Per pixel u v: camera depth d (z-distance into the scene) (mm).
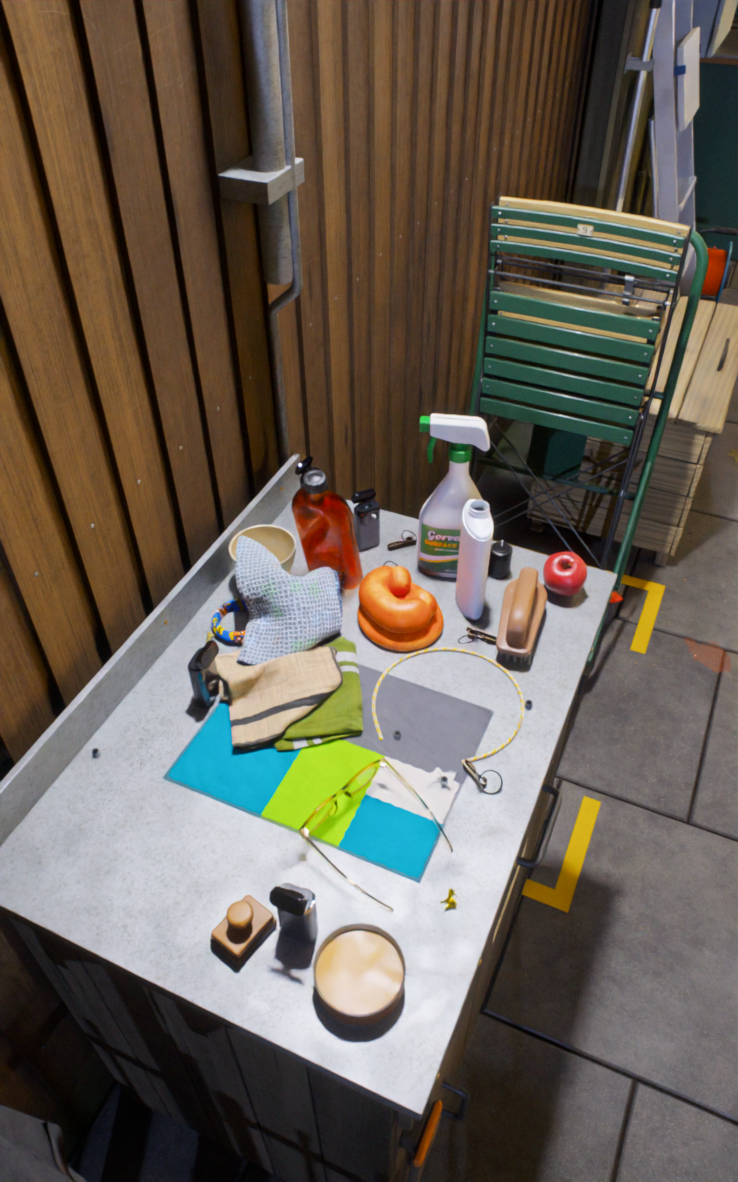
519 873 1483
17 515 957
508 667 1203
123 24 891
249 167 1125
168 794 1057
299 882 973
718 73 3809
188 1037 1067
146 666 1193
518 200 1809
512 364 2014
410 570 1349
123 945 922
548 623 1264
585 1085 1608
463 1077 1620
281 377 1366
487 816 1033
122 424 1082
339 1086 929
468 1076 1622
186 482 1257
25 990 1251
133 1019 1131
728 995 1725
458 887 968
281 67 1047
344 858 994
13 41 770
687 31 2878
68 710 1063
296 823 1026
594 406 1997
